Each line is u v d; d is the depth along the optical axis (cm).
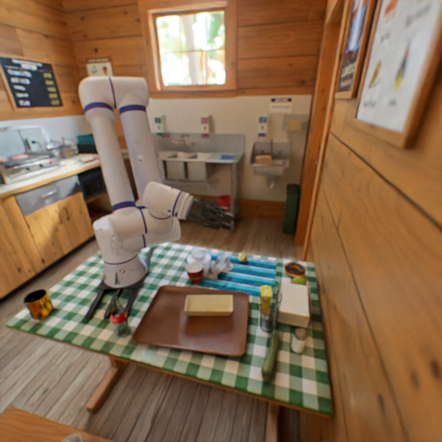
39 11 258.2
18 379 148.0
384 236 49.1
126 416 129.4
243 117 284.7
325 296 97.0
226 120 291.3
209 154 309.1
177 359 80.2
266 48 249.9
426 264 34.4
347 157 86.0
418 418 32.5
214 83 283.1
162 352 82.5
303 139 278.1
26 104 253.2
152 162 106.6
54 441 84.6
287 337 86.7
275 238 291.8
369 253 56.0
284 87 261.1
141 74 294.7
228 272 120.0
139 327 90.2
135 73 296.0
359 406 52.1
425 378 32.0
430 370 31.2
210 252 136.0
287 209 284.9
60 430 87.4
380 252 50.2
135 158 104.5
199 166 282.6
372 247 54.7
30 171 217.8
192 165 284.4
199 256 131.0
